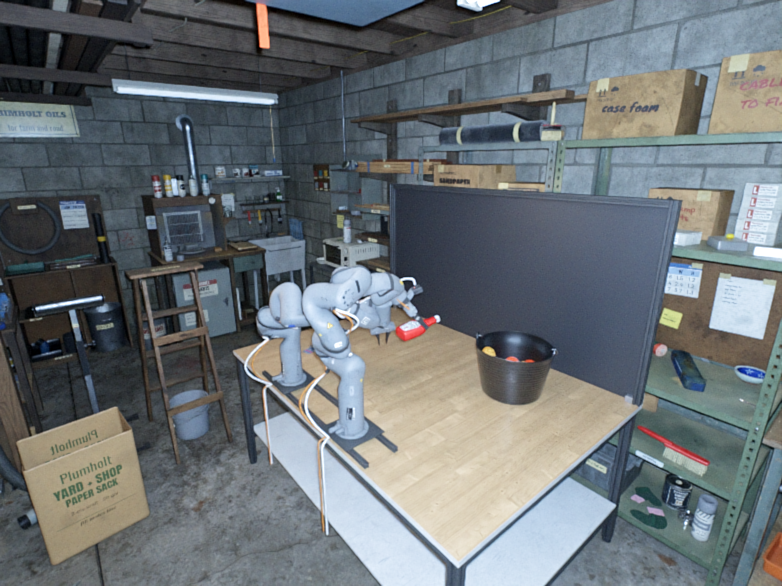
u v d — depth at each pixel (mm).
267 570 1879
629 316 1767
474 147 2265
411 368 2125
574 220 1873
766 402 1488
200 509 2211
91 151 3898
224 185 4705
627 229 1708
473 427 1654
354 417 1541
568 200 1846
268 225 5133
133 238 4267
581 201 1802
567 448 1529
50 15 1484
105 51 2049
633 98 1689
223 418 2724
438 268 2601
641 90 1662
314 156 4459
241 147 4727
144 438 2782
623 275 1754
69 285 4012
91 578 1850
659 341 2139
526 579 1587
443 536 1177
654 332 1684
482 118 2736
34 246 3780
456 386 1953
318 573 1863
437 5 2589
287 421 2560
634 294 1735
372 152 3686
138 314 2536
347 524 1833
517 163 2604
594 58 2144
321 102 4163
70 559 1939
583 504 1928
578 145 1833
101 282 4169
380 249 3862
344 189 4016
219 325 4305
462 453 1508
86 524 1967
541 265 2043
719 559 1703
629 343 1788
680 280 2014
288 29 2670
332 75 3942
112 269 4162
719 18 1742
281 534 2059
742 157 1768
